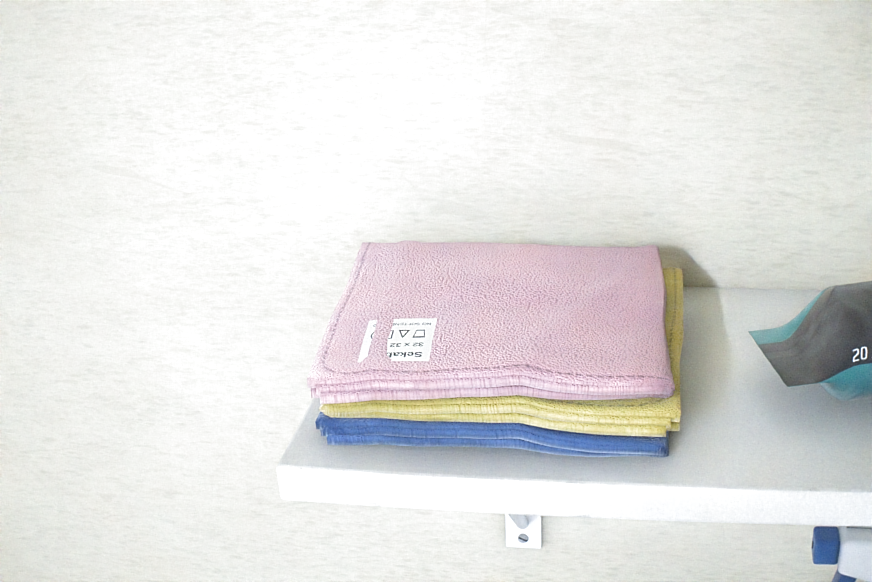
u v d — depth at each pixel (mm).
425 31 673
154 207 746
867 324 550
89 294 779
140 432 814
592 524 779
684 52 652
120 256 763
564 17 657
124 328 784
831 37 634
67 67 719
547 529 786
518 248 661
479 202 707
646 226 695
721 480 528
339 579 832
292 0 679
